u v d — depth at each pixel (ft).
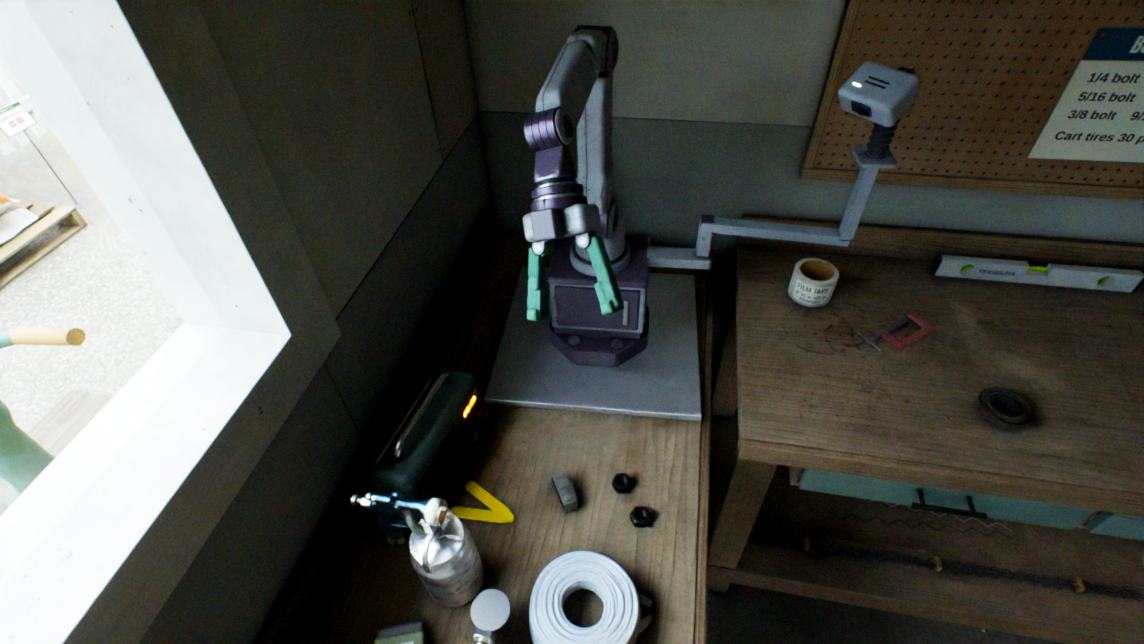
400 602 3.107
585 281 3.795
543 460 3.702
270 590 2.794
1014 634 5.444
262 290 2.490
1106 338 4.242
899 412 3.851
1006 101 3.975
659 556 3.227
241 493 2.517
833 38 4.001
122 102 1.947
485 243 5.244
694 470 3.605
